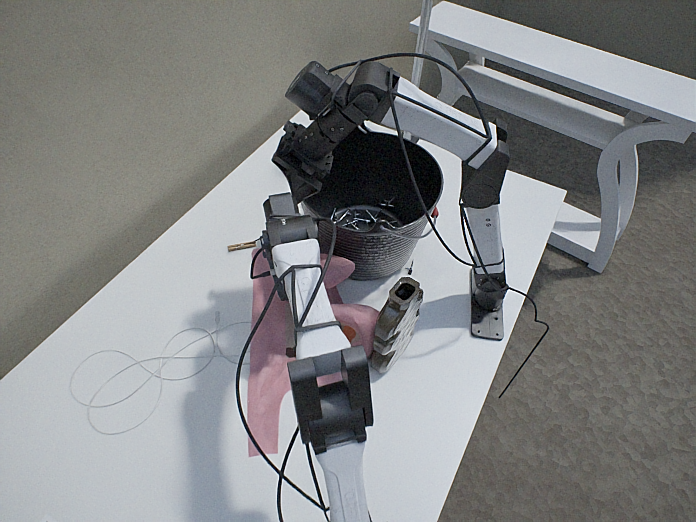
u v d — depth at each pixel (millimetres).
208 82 1219
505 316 1068
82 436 882
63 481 832
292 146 786
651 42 3208
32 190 925
